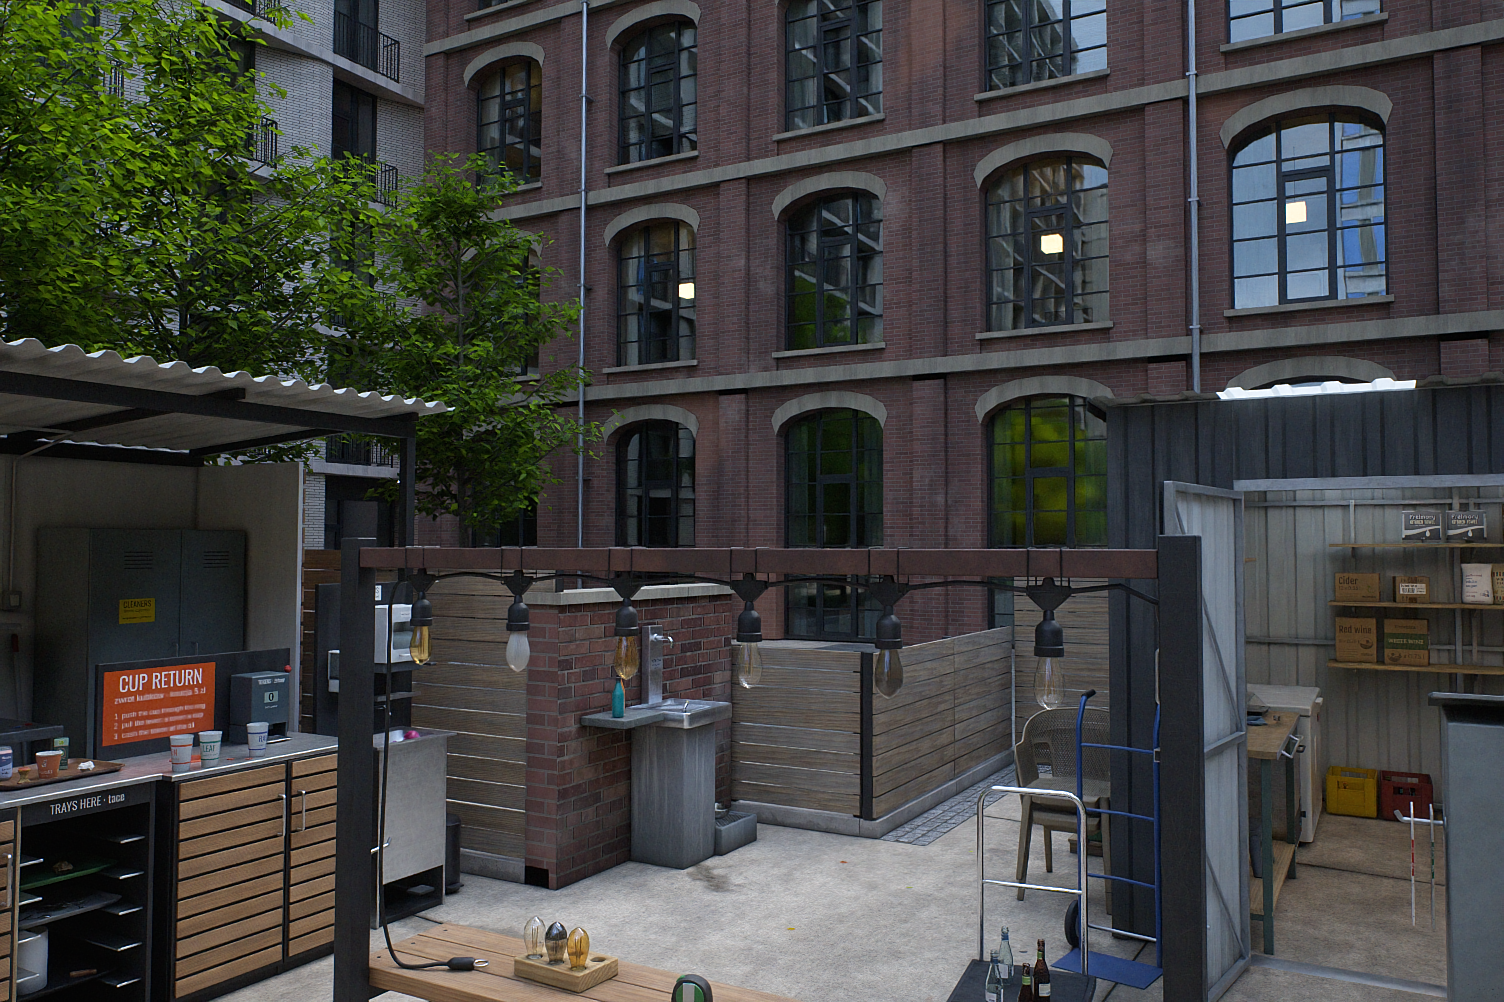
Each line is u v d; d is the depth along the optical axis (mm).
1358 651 7797
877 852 6697
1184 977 1495
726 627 7494
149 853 4212
